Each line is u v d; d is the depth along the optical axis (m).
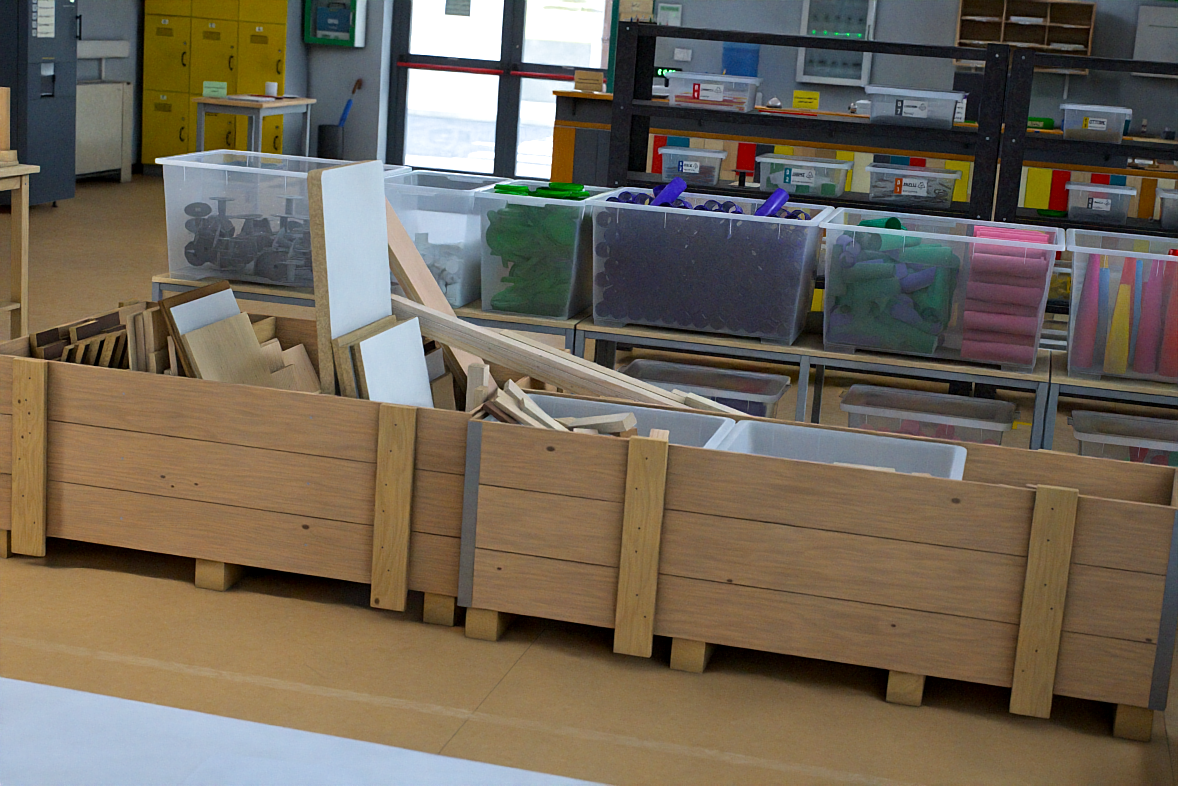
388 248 5.270
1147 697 4.183
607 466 4.396
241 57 13.804
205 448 4.713
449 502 4.577
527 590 4.504
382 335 4.748
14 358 4.781
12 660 4.218
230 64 13.835
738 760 3.946
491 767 3.432
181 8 13.850
